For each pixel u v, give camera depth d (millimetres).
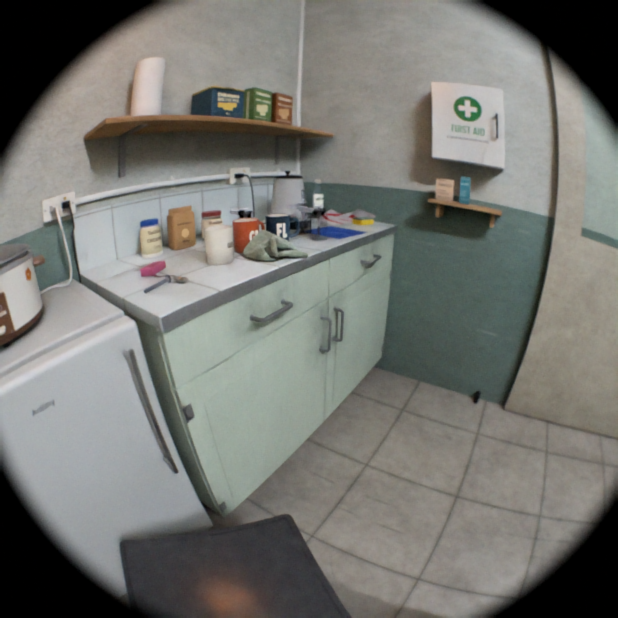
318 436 1349
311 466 1190
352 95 1332
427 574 706
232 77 1067
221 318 694
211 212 1051
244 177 1306
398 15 991
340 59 1267
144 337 622
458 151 1090
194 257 902
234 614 340
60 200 664
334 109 1413
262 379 872
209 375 698
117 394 515
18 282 401
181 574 404
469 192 1165
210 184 1195
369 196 1510
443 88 999
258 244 913
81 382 441
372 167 1442
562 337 1149
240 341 766
